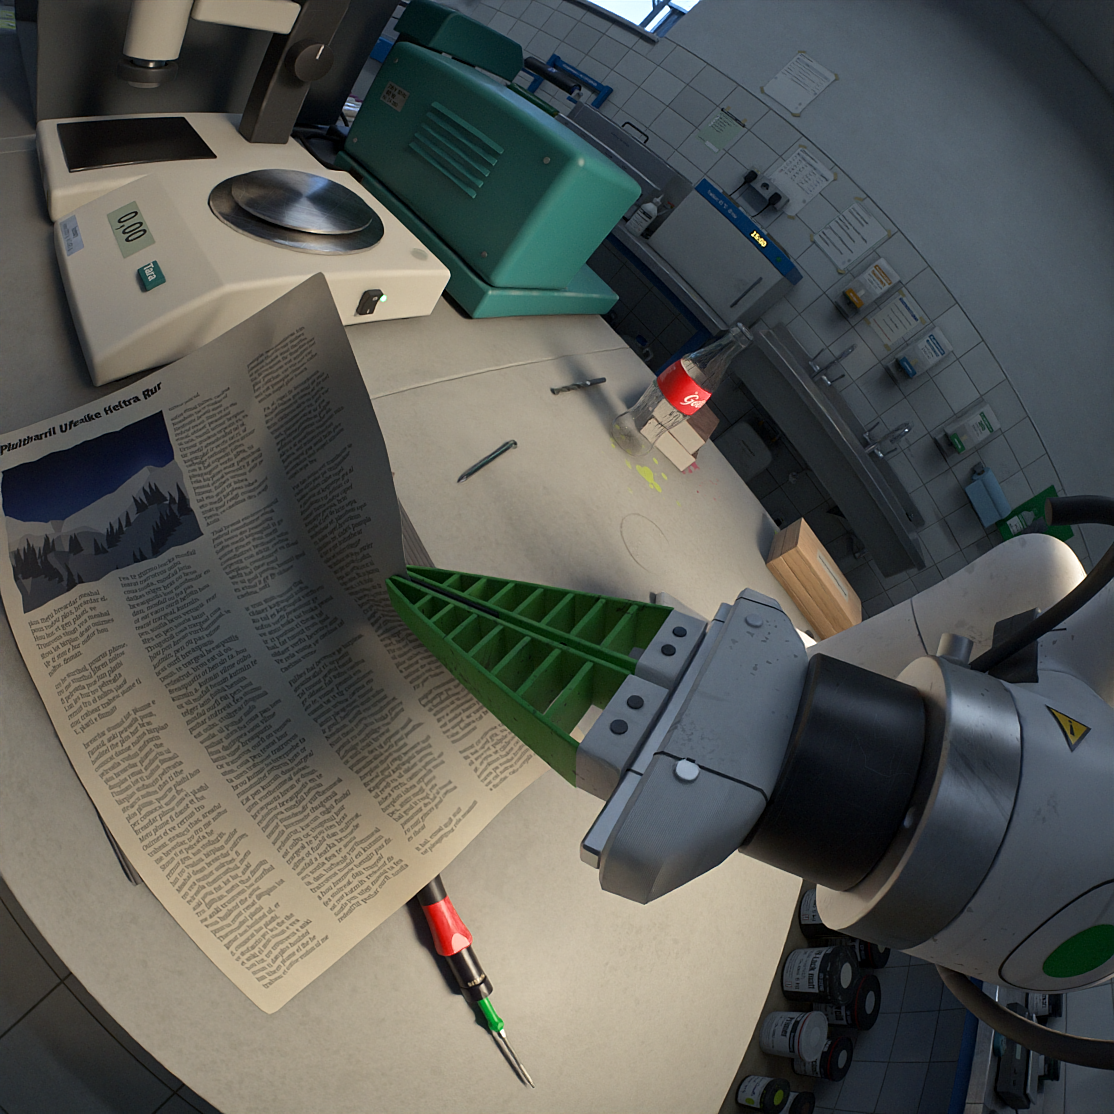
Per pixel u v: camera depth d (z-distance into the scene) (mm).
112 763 129
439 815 196
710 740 102
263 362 194
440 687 222
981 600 207
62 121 156
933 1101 645
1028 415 1445
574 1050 184
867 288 1533
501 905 210
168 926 119
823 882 92
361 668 207
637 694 123
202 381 188
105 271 170
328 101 438
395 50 290
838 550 2257
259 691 173
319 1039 129
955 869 65
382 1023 148
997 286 1281
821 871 89
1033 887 56
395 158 365
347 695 200
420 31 325
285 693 181
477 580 171
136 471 166
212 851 143
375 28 358
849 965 1055
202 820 146
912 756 83
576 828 258
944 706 82
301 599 195
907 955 1224
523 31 1555
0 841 84
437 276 341
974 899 62
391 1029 148
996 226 1149
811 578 553
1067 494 1459
